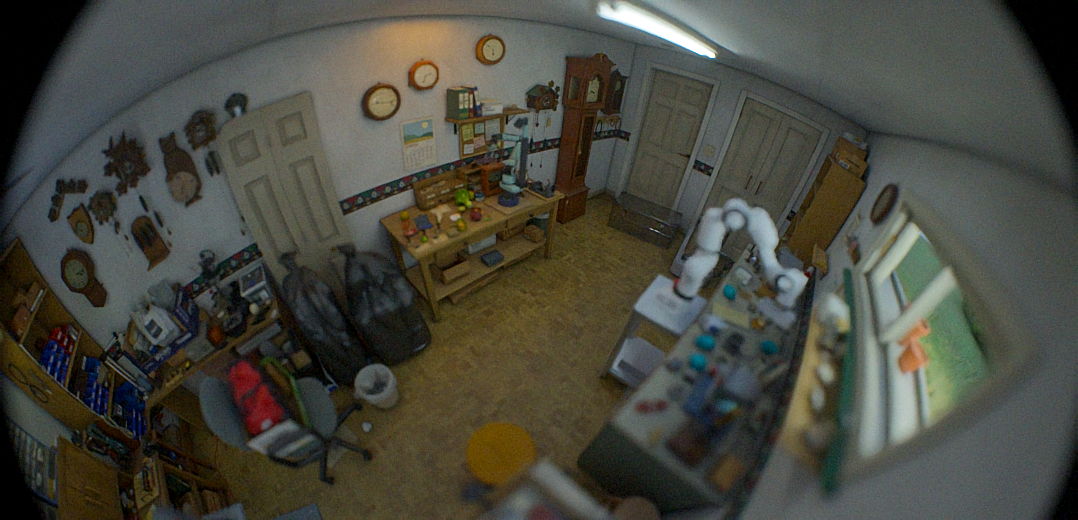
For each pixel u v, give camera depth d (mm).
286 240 1483
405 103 1664
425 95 1723
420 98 1714
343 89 1298
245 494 1136
